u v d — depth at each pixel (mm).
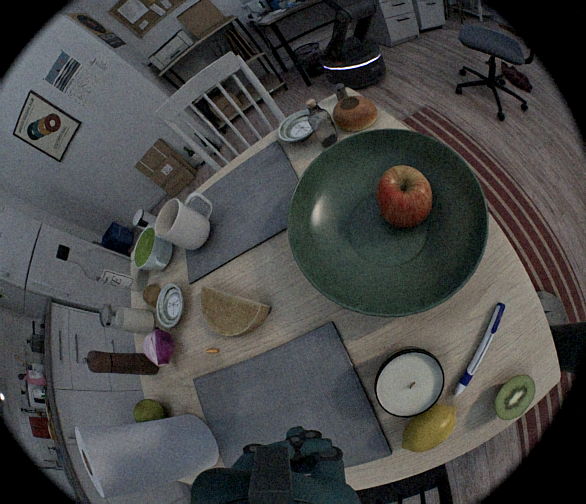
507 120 725
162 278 504
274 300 341
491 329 171
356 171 312
